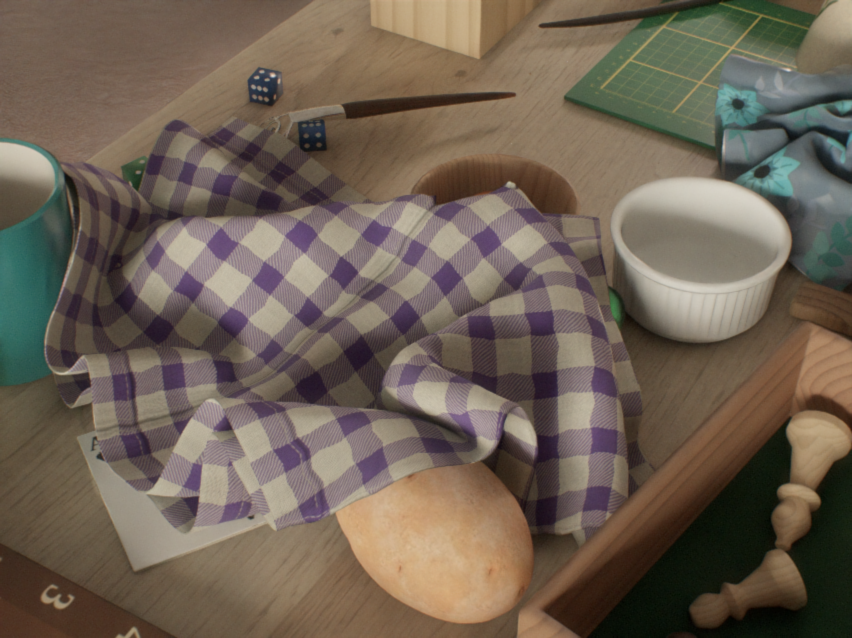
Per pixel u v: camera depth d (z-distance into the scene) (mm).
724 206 703
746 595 539
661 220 713
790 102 743
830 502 590
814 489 582
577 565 499
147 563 575
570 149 802
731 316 657
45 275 623
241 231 664
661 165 790
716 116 774
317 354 632
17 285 615
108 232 674
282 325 675
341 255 671
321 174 773
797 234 707
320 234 671
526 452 567
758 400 579
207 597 564
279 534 589
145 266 684
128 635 535
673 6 908
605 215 755
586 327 601
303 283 674
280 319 676
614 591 544
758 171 703
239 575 573
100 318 680
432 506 523
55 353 632
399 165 791
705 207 708
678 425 635
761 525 580
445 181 738
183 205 736
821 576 560
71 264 632
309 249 668
